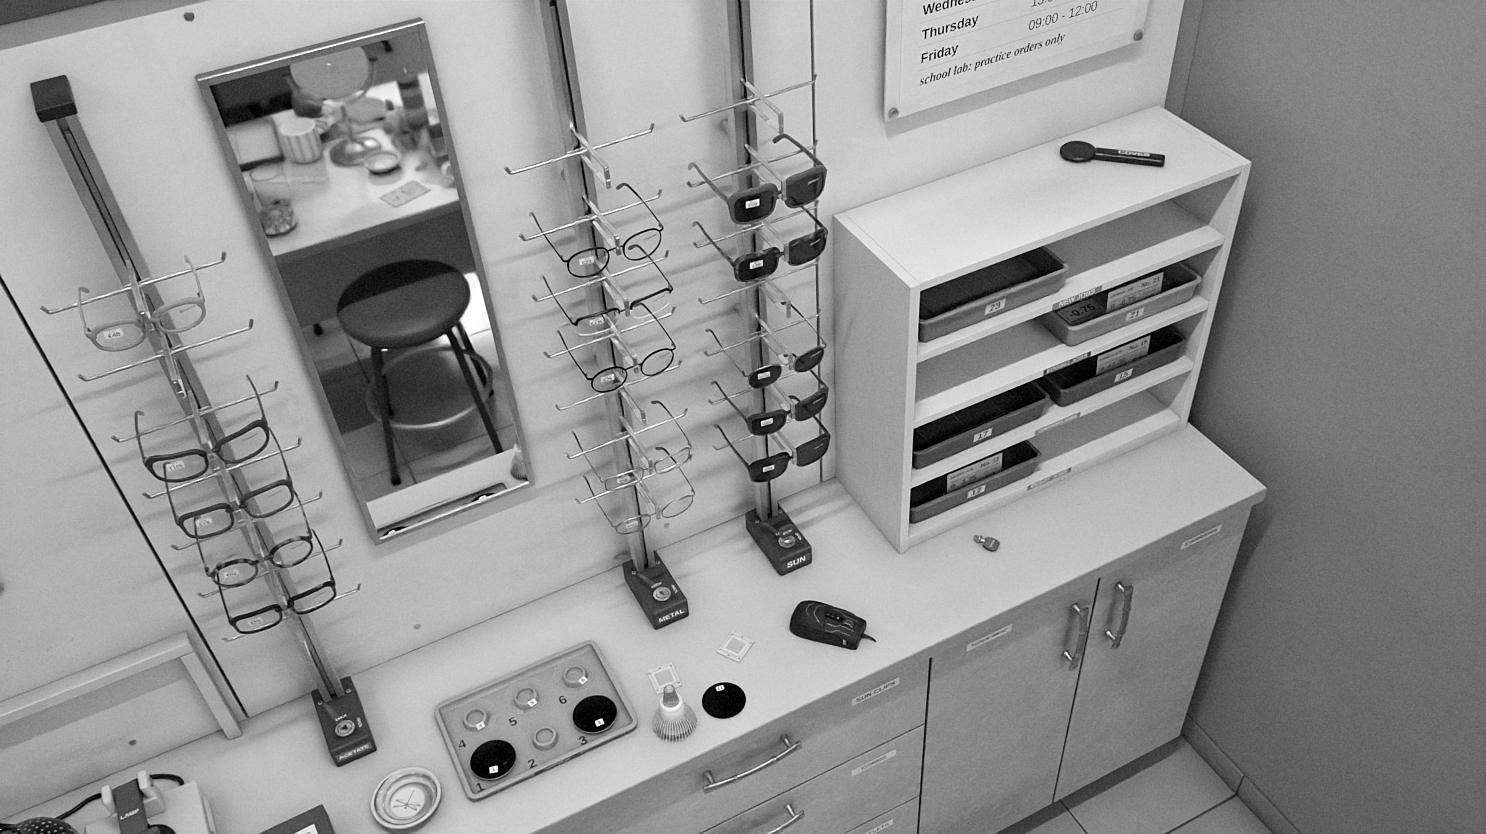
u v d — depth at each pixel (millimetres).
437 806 1773
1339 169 1841
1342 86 1784
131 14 1248
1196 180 1845
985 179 1878
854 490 2141
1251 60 1916
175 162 1354
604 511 1985
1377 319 1876
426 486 1769
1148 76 1961
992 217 1805
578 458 1890
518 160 1543
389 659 1962
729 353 1904
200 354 1503
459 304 1612
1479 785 2028
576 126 1496
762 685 1891
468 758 1822
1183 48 2003
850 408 2030
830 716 1943
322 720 1839
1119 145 1926
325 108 1380
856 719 1986
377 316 1567
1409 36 1660
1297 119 1877
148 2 1248
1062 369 2132
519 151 1536
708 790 1854
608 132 1578
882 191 1849
